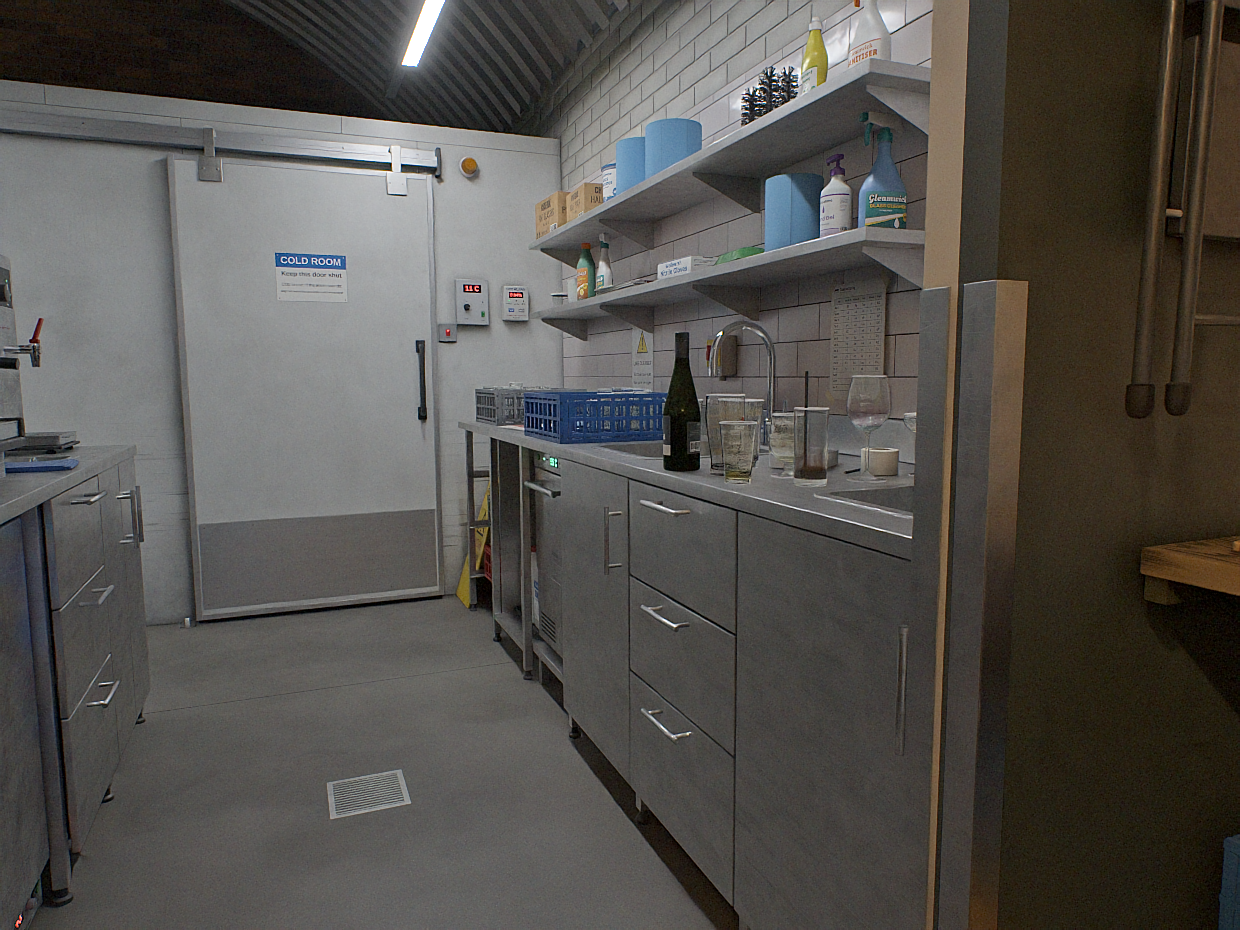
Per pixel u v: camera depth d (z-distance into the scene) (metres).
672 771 1.765
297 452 3.733
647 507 1.824
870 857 1.156
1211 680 0.989
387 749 2.424
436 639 3.433
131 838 1.964
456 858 1.875
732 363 2.607
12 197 3.299
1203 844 1.016
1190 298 0.790
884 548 1.087
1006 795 0.875
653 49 3.078
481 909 1.695
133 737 2.516
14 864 1.481
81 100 3.353
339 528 3.834
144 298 3.507
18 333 3.351
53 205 3.353
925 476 0.898
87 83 5.667
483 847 1.918
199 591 3.635
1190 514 0.944
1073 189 0.825
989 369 0.810
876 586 1.118
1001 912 0.891
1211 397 0.937
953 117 0.840
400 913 1.684
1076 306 0.843
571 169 3.990
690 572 1.641
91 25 5.643
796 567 1.294
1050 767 0.897
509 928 1.637
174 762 2.351
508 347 4.126
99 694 1.969
